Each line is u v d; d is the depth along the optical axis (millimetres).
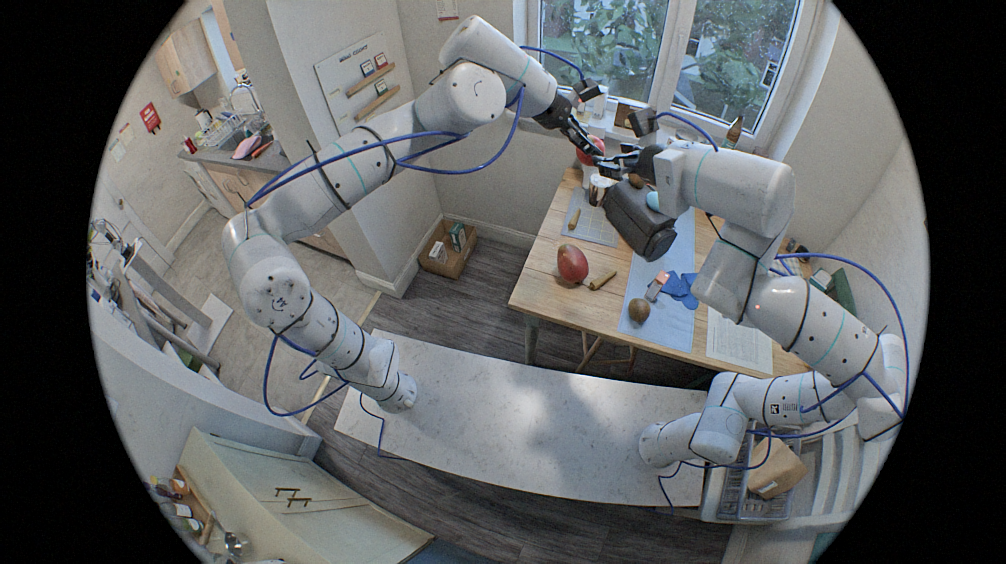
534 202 1746
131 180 1499
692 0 750
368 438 907
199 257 2204
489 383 1022
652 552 1032
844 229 959
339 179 395
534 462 868
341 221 1418
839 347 267
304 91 836
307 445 1276
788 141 895
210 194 2124
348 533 722
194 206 2436
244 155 1401
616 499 781
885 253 647
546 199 1694
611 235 1177
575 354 1673
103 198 1124
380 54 1070
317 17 725
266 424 1015
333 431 1425
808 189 958
